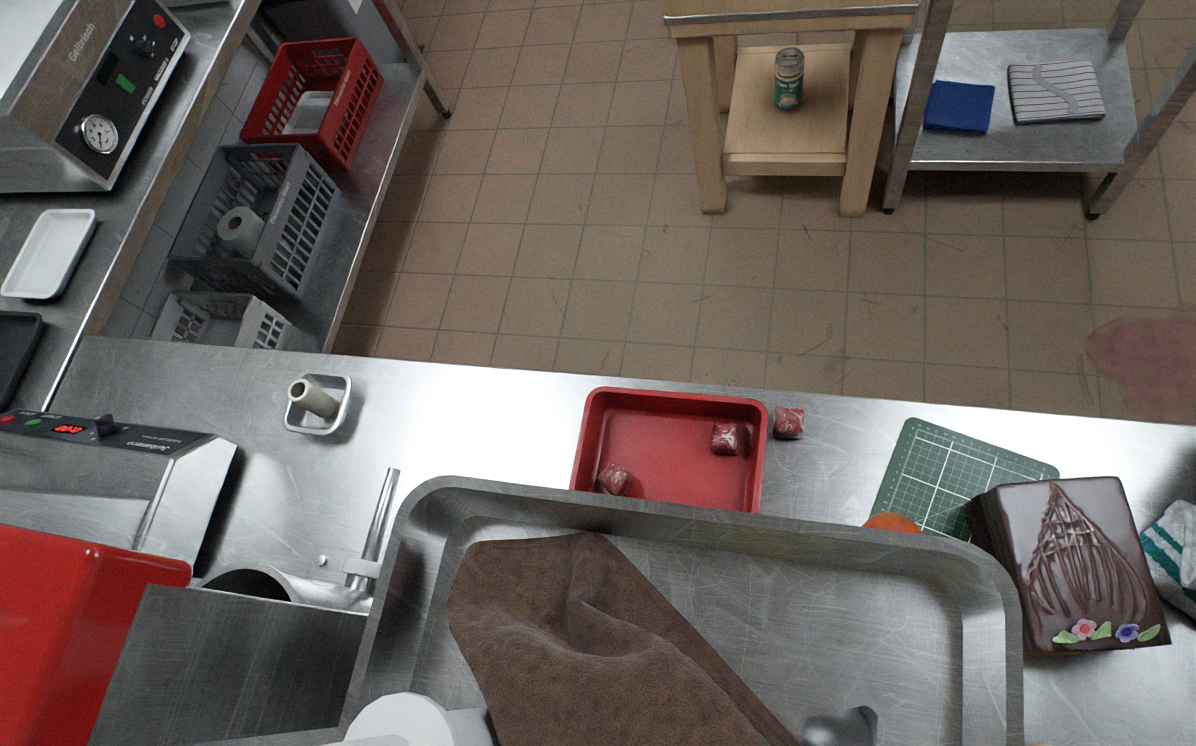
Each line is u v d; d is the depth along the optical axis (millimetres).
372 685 495
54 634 363
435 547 557
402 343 2154
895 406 845
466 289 2177
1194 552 681
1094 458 772
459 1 2733
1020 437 799
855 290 1883
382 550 925
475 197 2314
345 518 956
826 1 1332
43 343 1230
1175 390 1604
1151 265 1727
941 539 436
